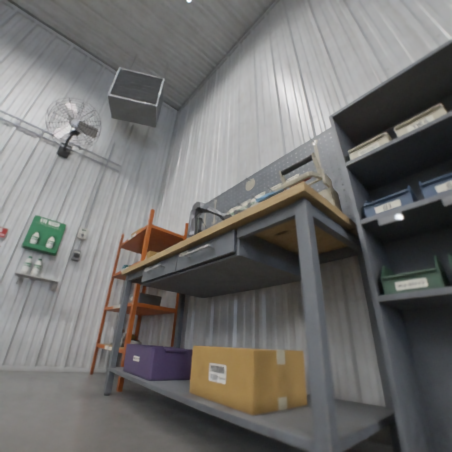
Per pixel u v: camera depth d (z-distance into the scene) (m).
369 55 1.508
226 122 2.872
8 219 2.371
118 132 3.632
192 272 1.289
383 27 1.514
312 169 1.538
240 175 2.253
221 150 2.677
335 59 1.778
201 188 2.773
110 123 3.584
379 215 0.875
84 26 3.354
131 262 3.127
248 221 0.998
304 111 1.831
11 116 2.632
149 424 1.086
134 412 1.248
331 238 1.105
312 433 0.582
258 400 0.756
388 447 0.821
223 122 2.896
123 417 1.150
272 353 0.862
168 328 2.317
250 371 0.791
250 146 2.276
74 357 2.360
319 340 0.611
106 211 3.102
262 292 1.563
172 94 4.386
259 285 1.480
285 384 0.849
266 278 1.324
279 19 2.739
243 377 0.806
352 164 1.045
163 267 1.454
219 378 0.894
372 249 0.921
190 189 2.998
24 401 1.221
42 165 2.754
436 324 0.836
